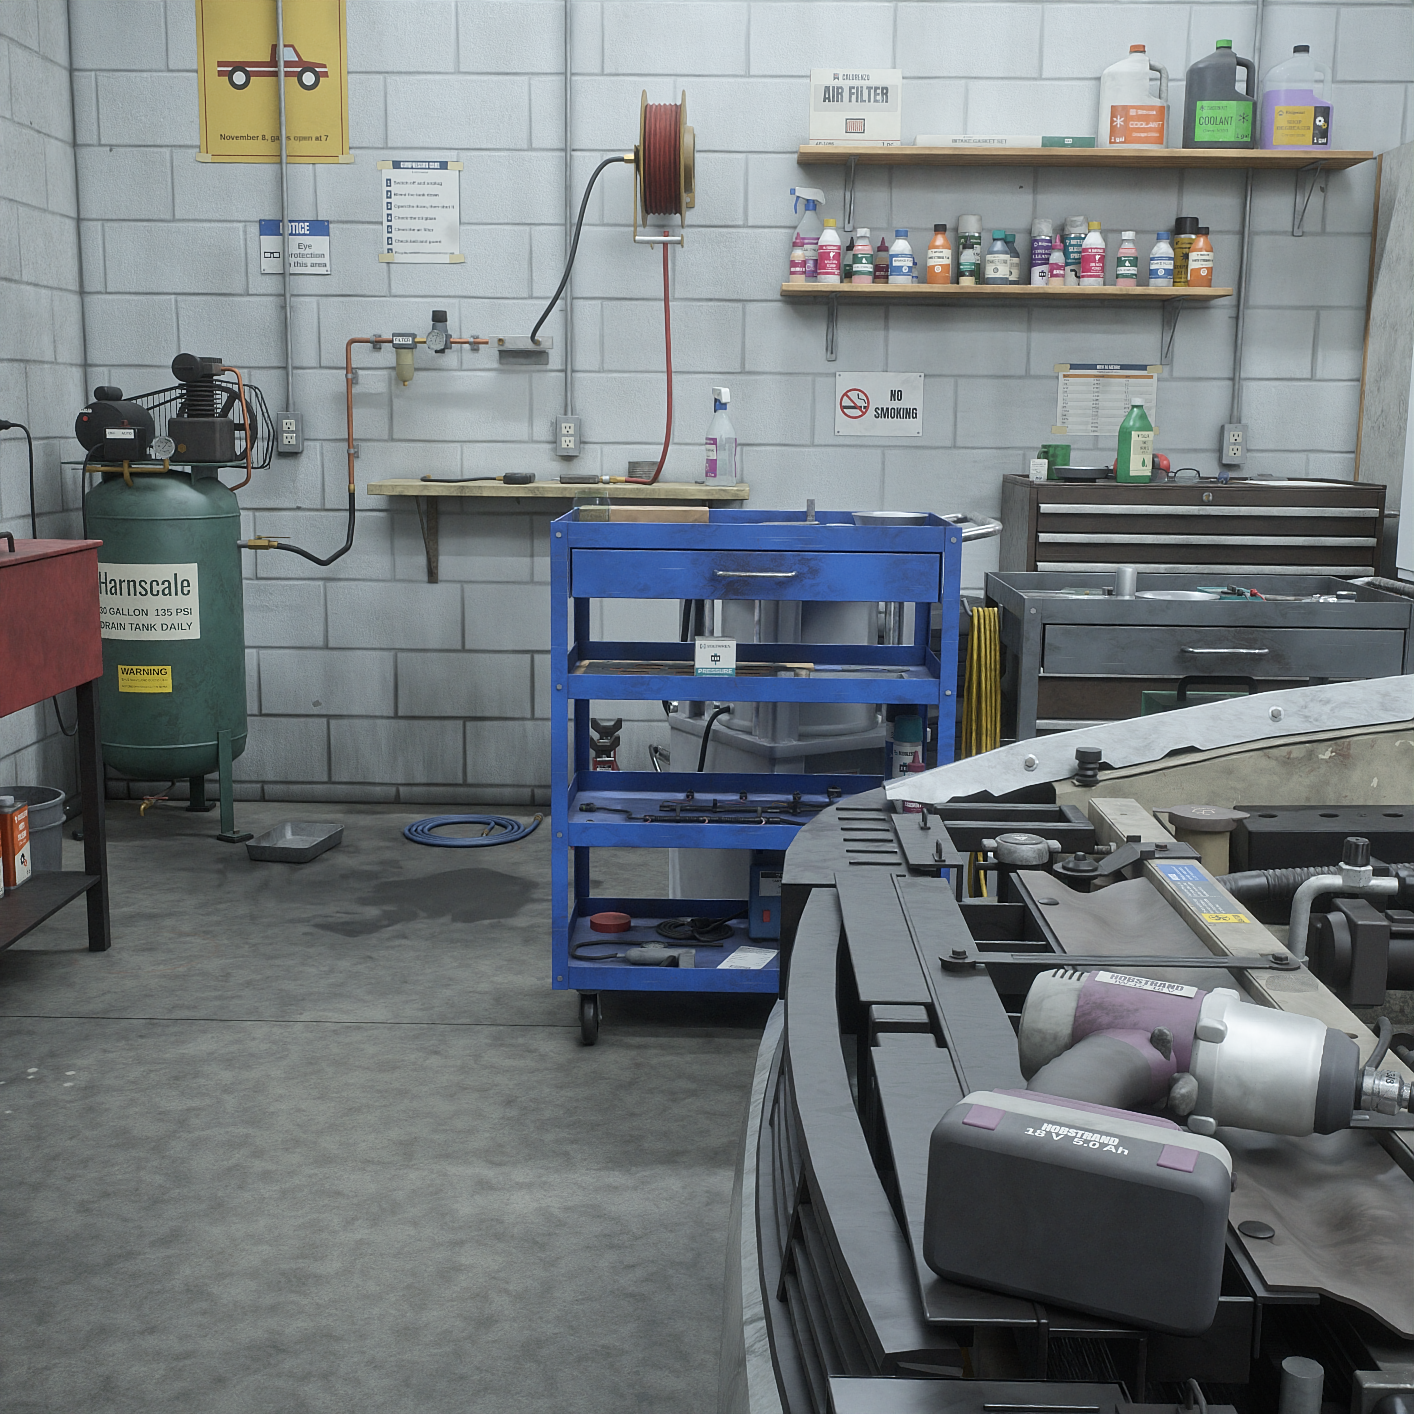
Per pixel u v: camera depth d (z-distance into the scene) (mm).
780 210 4843
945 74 4774
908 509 4978
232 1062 3112
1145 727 1928
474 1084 3025
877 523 3297
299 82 4807
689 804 3431
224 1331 2208
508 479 4681
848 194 4827
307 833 4720
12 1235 2456
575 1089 3008
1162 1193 758
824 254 4690
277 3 4742
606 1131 2834
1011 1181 786
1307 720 1941
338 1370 2122
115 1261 2385
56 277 4742
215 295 4913
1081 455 4943
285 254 4855
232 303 4913
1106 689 4538
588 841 3103
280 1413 2030
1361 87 4761
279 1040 3223
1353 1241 901
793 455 4957
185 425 4571
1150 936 1425
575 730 3511
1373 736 1912
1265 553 4471
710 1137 2816
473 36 4779
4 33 4384
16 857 3591
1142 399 4480
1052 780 1905
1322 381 4899
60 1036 3230
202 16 4782
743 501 4982
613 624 5048
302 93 4812
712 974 3140
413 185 4848
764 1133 1295
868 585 3013
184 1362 2135
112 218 4879
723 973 3140
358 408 4957
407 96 4809
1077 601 2995
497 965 3673
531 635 5058
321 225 4870
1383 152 4788
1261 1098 943
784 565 3010
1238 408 4915
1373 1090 941
